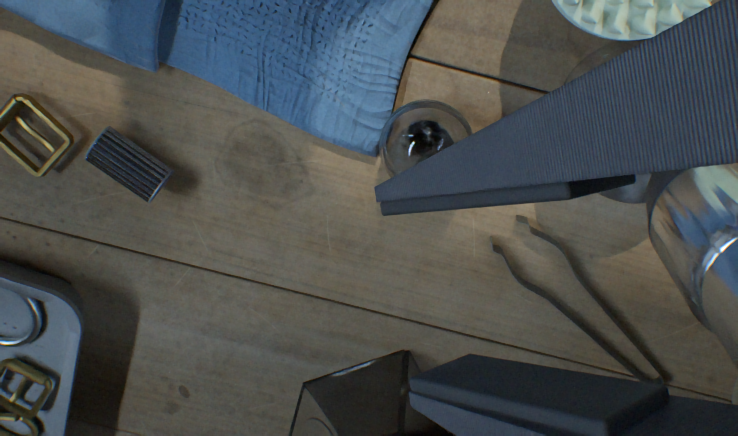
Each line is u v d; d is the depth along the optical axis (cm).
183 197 40.9
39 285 40.7
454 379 8.9
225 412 47.7
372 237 41.0
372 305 43.0
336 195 40.0
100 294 44.4
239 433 48.5
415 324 43.4
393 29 35.1
